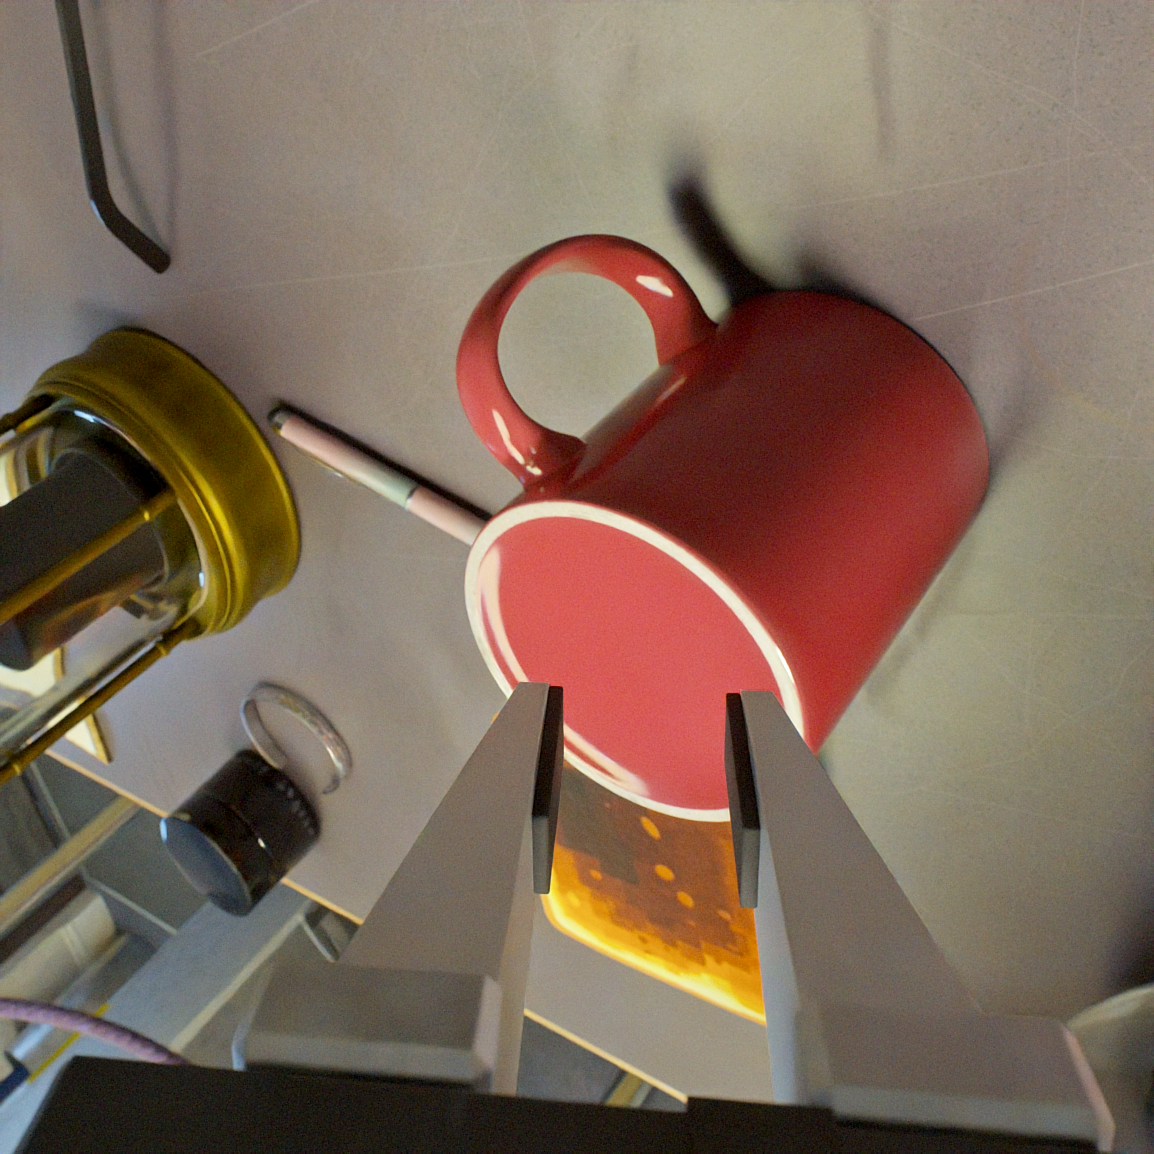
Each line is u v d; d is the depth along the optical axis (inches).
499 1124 3.58
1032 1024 4.05
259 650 22.73
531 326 14.59
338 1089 3.73
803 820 5.61
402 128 14.32
